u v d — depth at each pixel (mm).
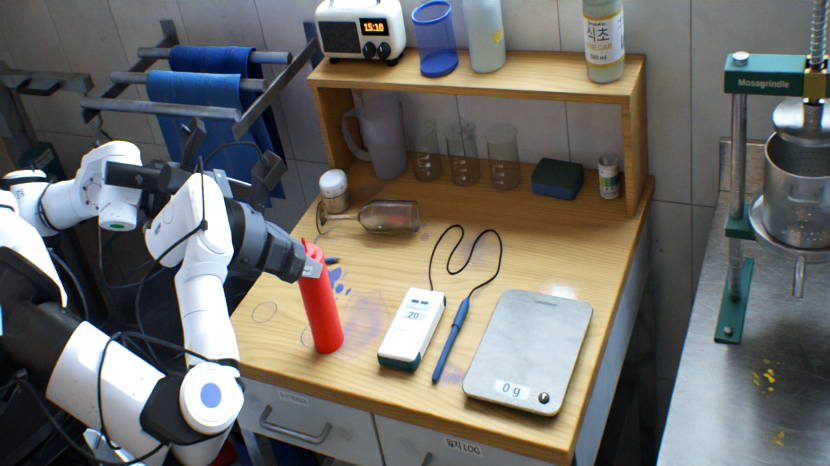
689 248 1691
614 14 1426
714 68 1487
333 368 1449
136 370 1050
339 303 1572
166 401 1036
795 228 1192
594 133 1666
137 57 2203
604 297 1426
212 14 2000
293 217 2219
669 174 1631
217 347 1117
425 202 1746
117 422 1028
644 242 1640
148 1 2082
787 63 1146
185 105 1721
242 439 2451
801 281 1161
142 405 1032
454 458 1369
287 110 2038
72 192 1509
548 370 1310
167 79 1841
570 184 1621
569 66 1556
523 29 1628
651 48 1524
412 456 1421
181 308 1157
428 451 1393
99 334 1060
